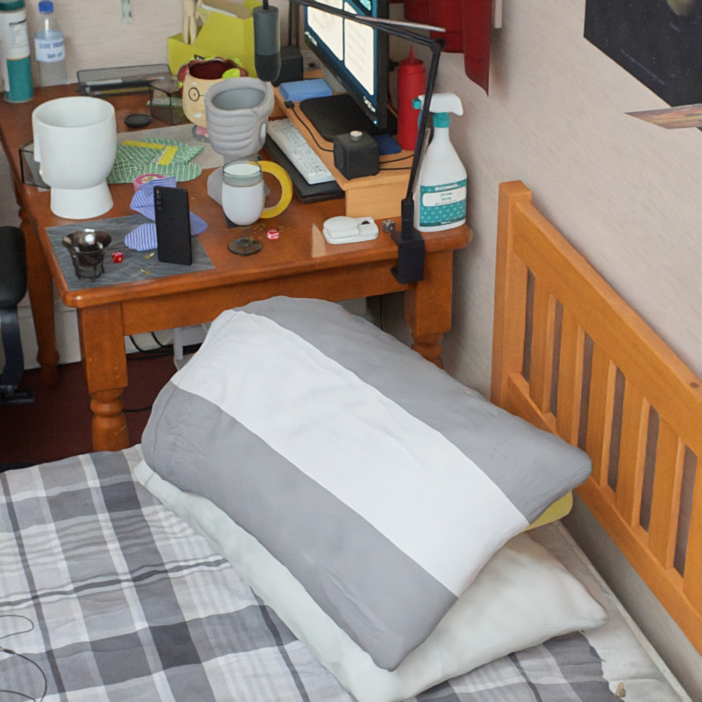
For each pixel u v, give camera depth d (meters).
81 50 4.081
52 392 4.321
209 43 3.934
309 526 2.546
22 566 2.844
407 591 2.443
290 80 3.782
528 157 3.185
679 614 2.706
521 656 2.667
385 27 3.152
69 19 4.036
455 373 3.777
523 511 2.480
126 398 4.295
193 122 3.746
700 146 2.554
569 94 2.967
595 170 2.917
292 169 3.582
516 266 3.145
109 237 3.222
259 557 2.712
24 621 2.730
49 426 4.189
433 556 2.444
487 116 3.347
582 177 2.972
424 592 2.443
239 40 3.863
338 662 2.534
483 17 3.088
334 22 3.543
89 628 2.707
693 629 2.667
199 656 2.655
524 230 3.051
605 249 2.931
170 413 2.836
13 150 3.733
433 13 3.272
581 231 3.013
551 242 2.947
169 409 2.842
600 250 2.951
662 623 2.959
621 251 2.872
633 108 2.743
